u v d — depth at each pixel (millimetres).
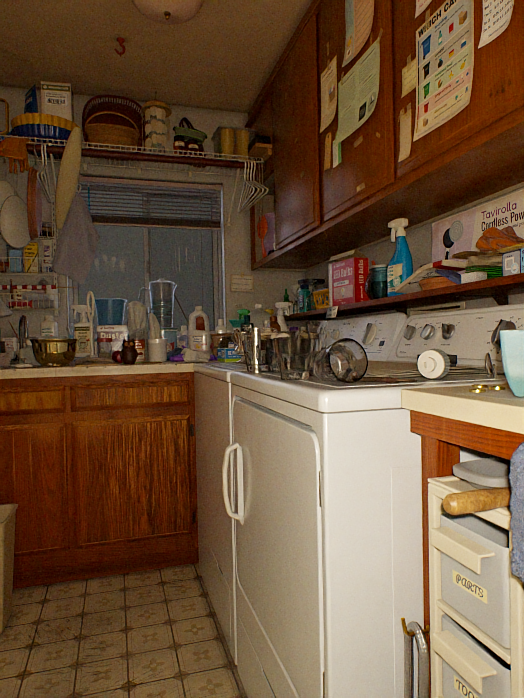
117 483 2091
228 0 1960
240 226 2924
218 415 1654
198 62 2387
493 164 1263
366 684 841
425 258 1870
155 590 2035
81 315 2431
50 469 2017
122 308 2589
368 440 835
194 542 2203
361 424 831
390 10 1415
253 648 1295
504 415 608
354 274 1983
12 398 1975
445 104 1172
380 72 1454
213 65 2416
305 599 912
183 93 2679
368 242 2237
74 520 2051
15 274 2545
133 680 1491
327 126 1804
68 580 2130
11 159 2320
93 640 1698
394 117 1426
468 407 669
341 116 1698
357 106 1586
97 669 1546
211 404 1771
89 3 1960
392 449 848
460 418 686
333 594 822
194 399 2195
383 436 843
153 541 2154
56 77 2493
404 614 858
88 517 2061
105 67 2413
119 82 2553
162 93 2674
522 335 639
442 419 741
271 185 2763
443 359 970
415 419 808
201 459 2014
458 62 1127
